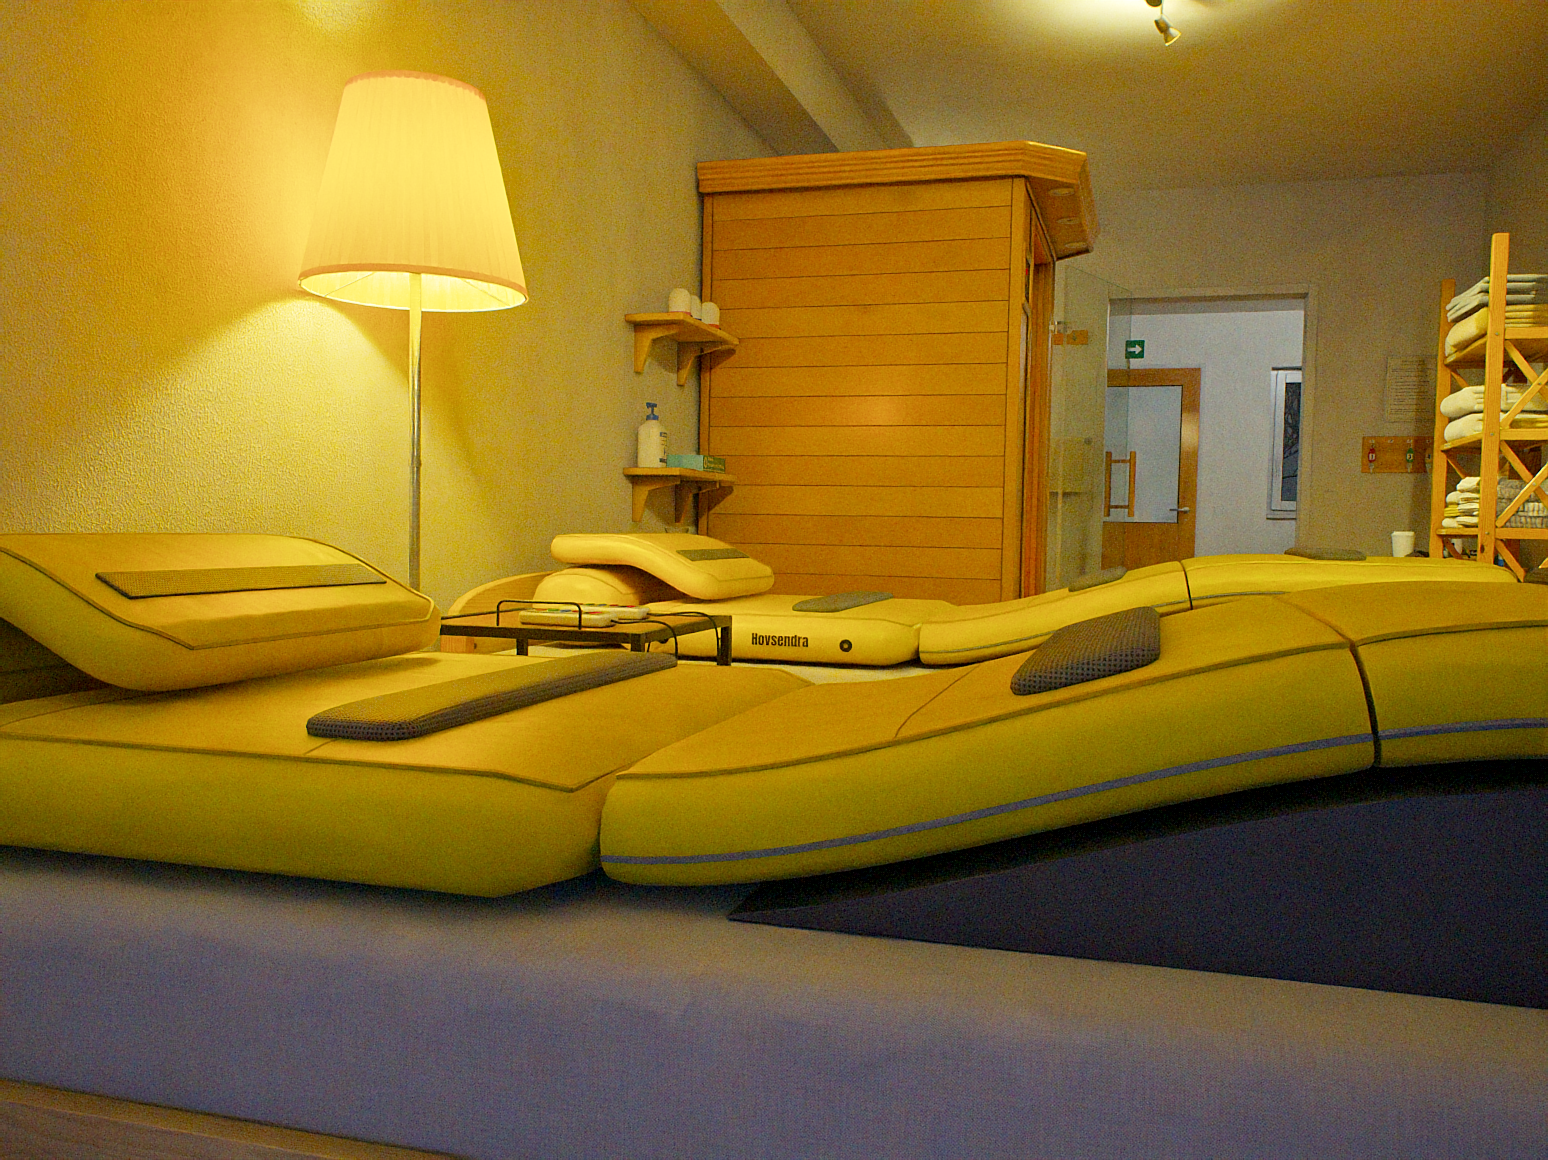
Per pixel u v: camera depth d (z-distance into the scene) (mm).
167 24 1910
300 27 2200
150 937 872
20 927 901
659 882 906
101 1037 881
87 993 883
